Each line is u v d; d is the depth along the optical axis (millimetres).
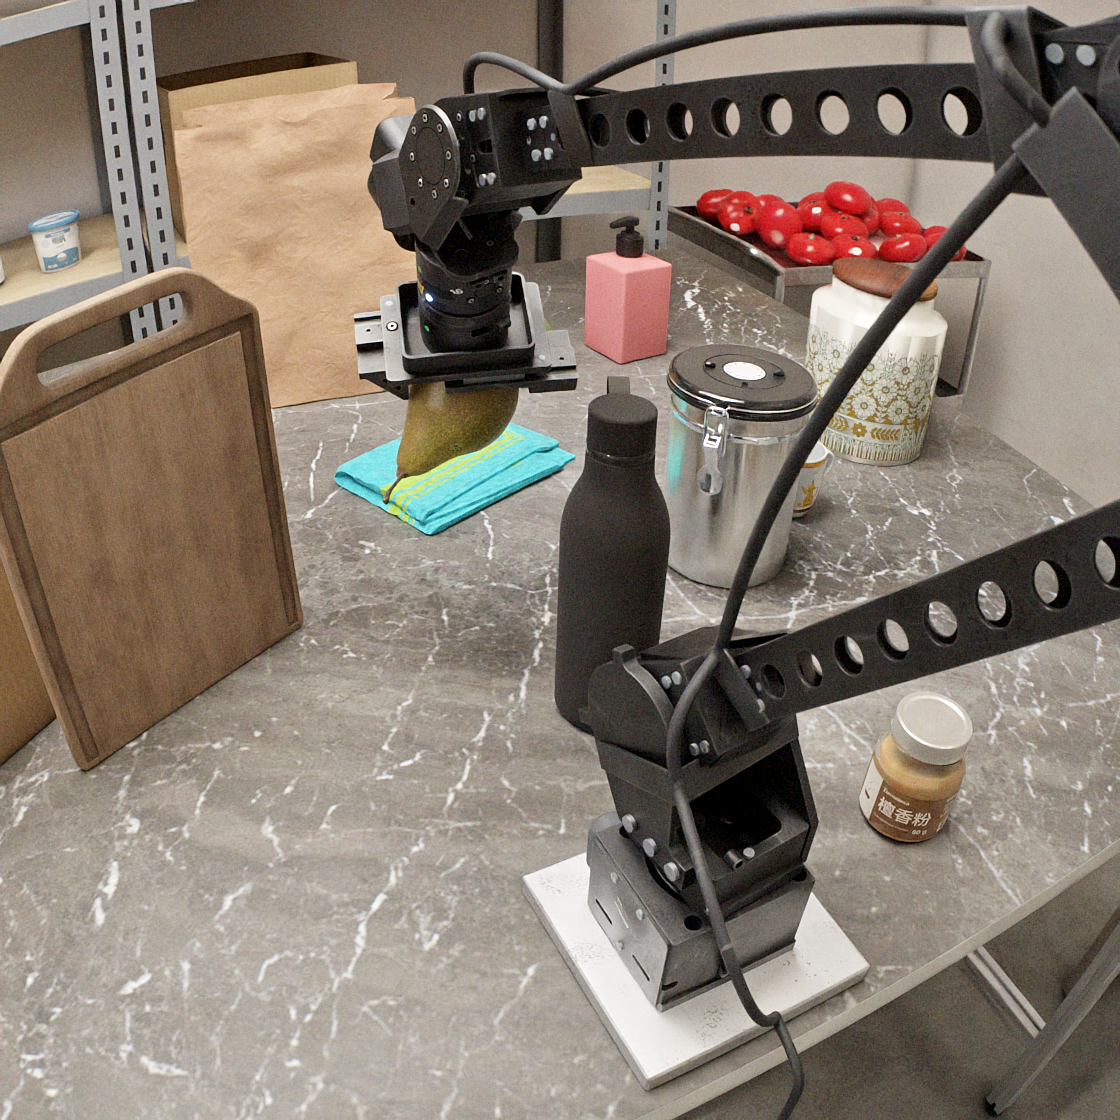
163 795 703
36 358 532
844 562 904
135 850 667
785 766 527
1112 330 1913
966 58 1932
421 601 861
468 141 442
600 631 674
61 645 650
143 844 670
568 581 666
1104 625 843
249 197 952
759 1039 562
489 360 617
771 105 328
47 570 613
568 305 1367
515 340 628
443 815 690
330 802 699
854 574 890
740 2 1808
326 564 903
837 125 2119
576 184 1609
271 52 1559
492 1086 545
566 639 699
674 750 458
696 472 809
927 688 779
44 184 1545
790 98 285
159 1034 565
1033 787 698
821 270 1751
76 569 631
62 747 739
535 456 1015
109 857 662
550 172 444
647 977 559
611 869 559
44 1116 519
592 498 623
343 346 1100
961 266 1874
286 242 1005
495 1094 541
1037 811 681
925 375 970
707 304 1384
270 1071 550
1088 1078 1436
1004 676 789
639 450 597
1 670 692
